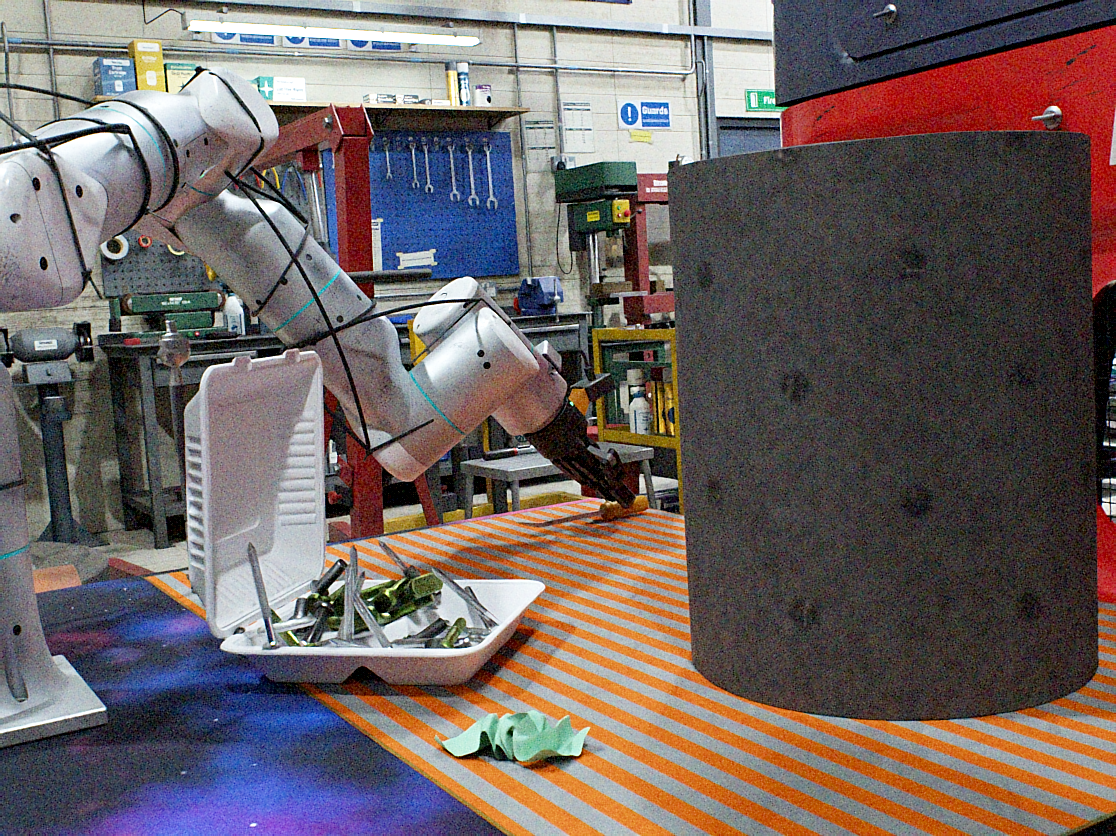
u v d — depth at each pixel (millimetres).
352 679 1016
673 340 3986
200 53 6061
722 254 878
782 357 850
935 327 816
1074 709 850
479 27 6858
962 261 813
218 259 1313
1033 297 832
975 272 815
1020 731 816
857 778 757
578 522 1629
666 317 7657
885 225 812
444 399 1386
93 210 957
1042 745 791
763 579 883
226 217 1301
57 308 5780
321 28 5904
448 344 1404
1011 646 847
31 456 5759
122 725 940
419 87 6689
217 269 1327
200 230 1298
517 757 808
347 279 1369
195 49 5992
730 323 879
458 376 1384
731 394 886
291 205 1358
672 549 1431
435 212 6754
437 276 6783
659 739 841
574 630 1120
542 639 1098
